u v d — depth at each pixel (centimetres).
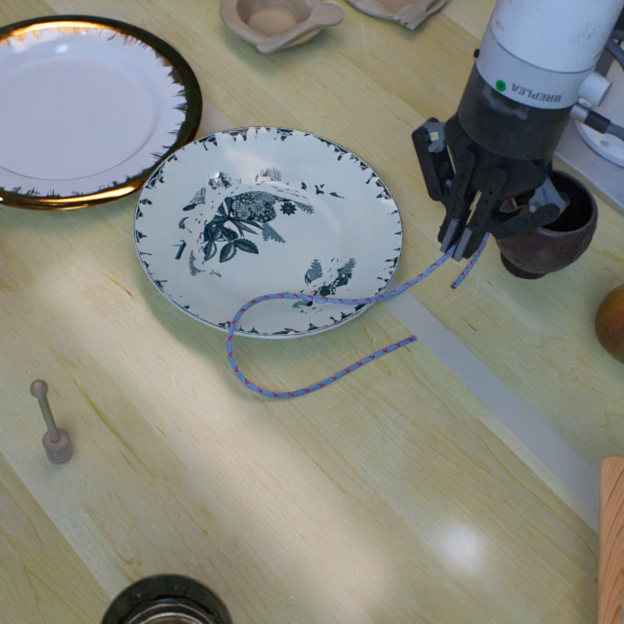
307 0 98.8
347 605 65.9
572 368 79.0
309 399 75.1
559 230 83.7
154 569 66.2
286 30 94.6
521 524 70.5
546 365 78.9
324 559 67.7
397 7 102.3
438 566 68.1
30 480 69.1
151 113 90.4
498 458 73.5
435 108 95.4
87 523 67.6
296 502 70.0
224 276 80.4
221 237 82.7
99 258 81.0
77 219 83.2
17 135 87.3
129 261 81.1
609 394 77.8
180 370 75.5
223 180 85.8
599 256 86.3
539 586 67.9
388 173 89.7
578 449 74.6
